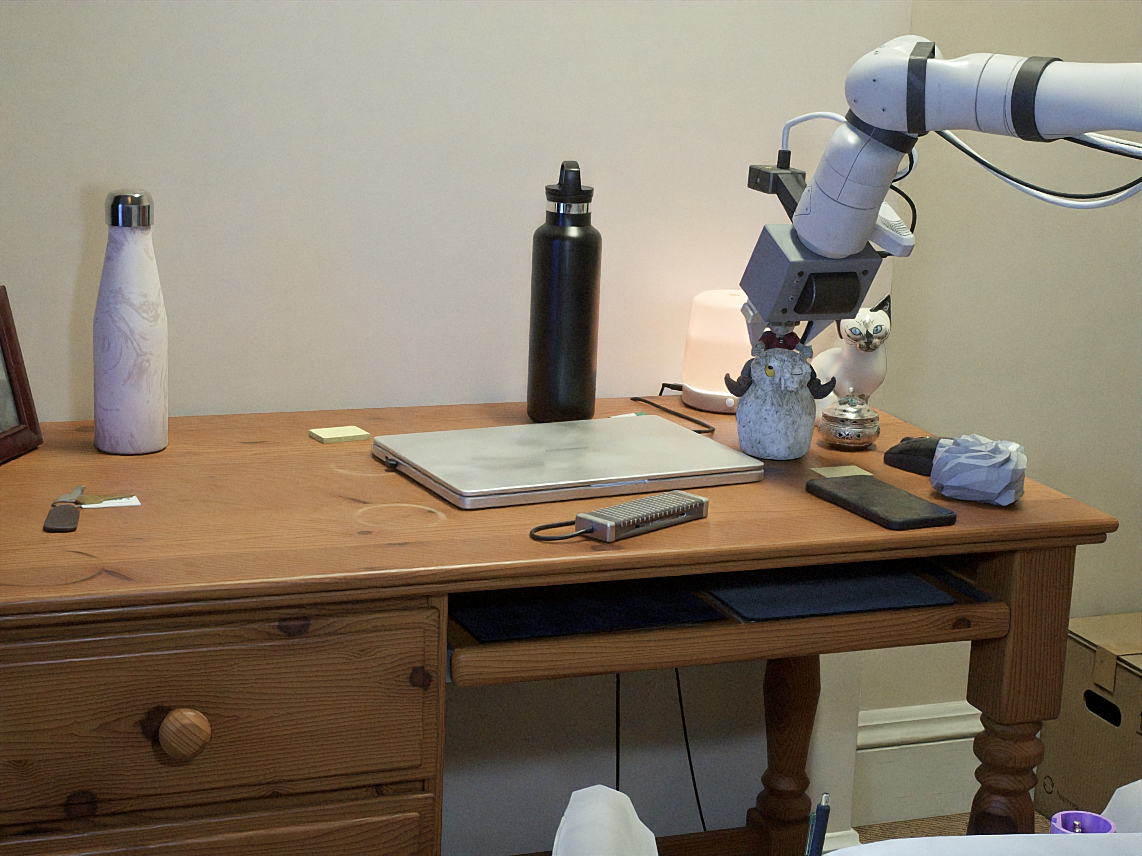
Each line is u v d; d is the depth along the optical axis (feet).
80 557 5.603
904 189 9.503
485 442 6.774
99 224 7.055
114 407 6.628
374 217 7.390
